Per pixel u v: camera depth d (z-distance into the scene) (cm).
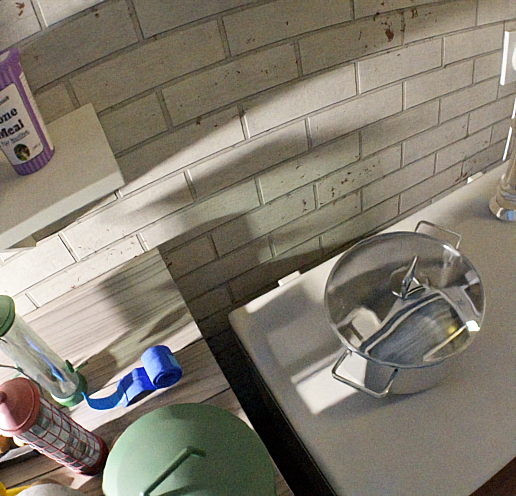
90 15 47.0
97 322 76.6
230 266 89.6
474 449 58.7
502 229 85.7
